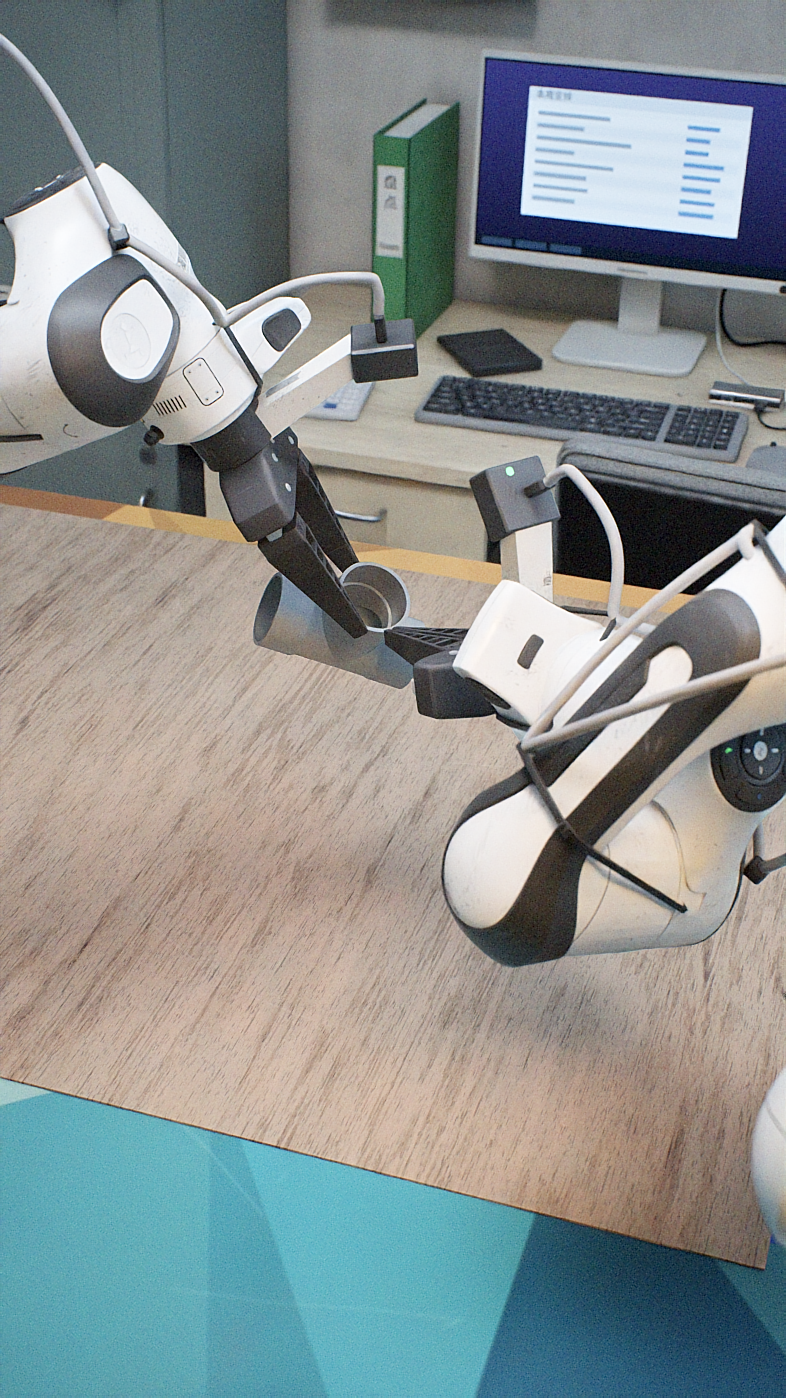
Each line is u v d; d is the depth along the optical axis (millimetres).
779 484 2008
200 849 1532
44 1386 1078
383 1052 1324
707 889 1050
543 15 2713
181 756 1652
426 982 1392
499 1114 1273
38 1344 1104
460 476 2408
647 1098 1289
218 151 2684
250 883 1493
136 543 2014
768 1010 1371
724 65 2666
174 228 2590
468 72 2790
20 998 1368
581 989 1388
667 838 1044
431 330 2843
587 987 1390
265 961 1409
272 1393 1077
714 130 2566
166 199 2553
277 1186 1216
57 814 1572
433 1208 1202
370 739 1682
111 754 1653
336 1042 1333
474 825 1023
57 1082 1292
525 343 2802
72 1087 1288
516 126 2652
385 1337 1113
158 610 1885
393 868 1514
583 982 1395
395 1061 1317
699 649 925
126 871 1504
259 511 1217
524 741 1002
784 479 2011
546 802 981
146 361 1104
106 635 1838
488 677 1092
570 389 2645
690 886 1043
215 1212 1195
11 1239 1173
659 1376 1092
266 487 1218
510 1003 1373
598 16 2689
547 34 2725
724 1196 1212
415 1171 1226
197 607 1892
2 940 1425
